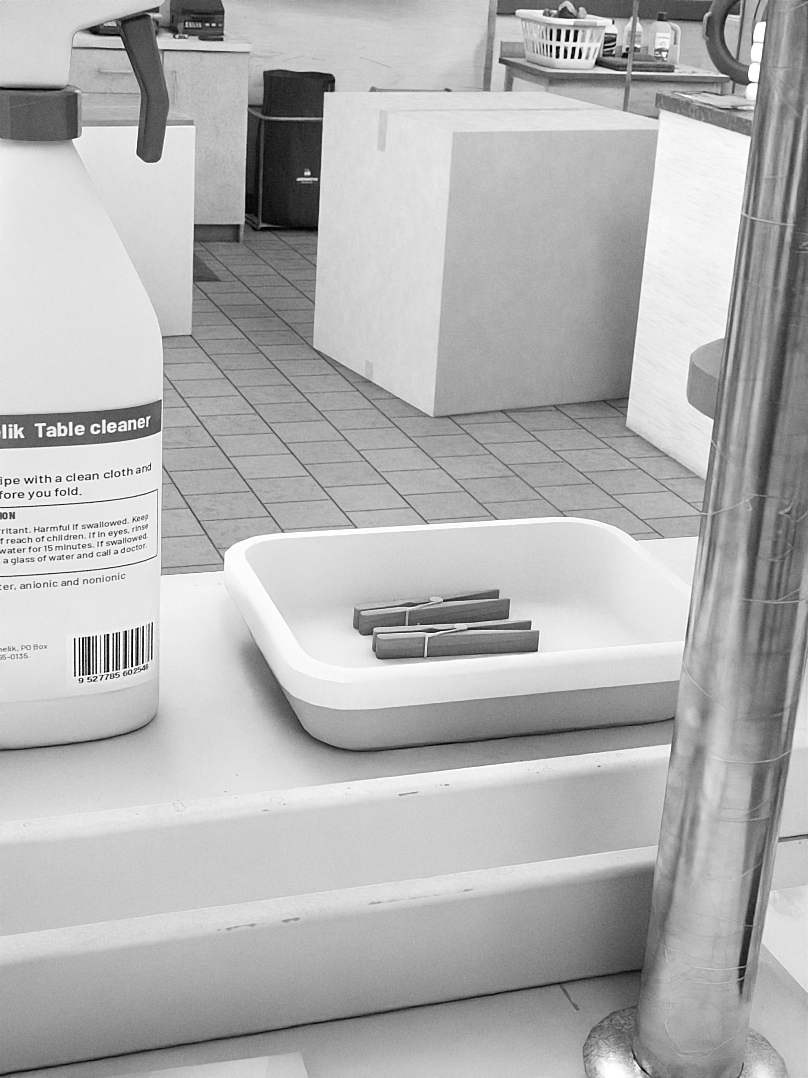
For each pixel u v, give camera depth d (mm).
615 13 12189
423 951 510
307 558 769
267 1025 501
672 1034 481
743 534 428
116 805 619
